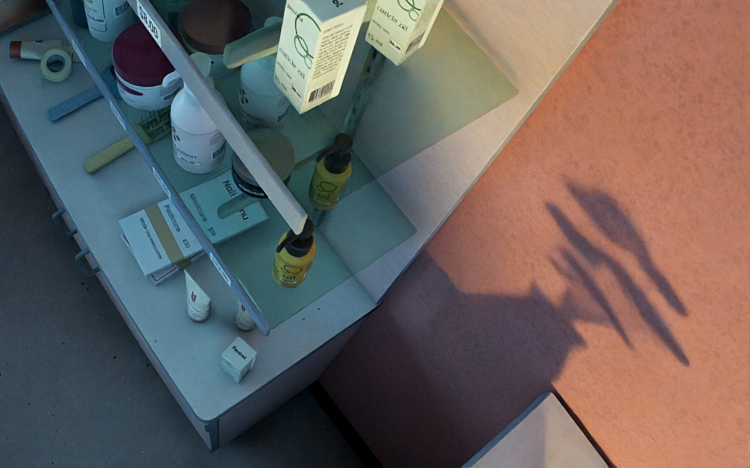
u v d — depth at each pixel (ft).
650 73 1.362
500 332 2.516
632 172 1.563
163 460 5.053
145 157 2.315
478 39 1.683
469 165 2.022
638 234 1.654
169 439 5.135
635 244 1.682
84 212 3.063
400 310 3.186
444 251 2.538
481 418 3.093
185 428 5.207
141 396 5.214
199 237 2.239
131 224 3.023
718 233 1.429
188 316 3.000
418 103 2.063
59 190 3.072
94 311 5.387
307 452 5.385
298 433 5.432
